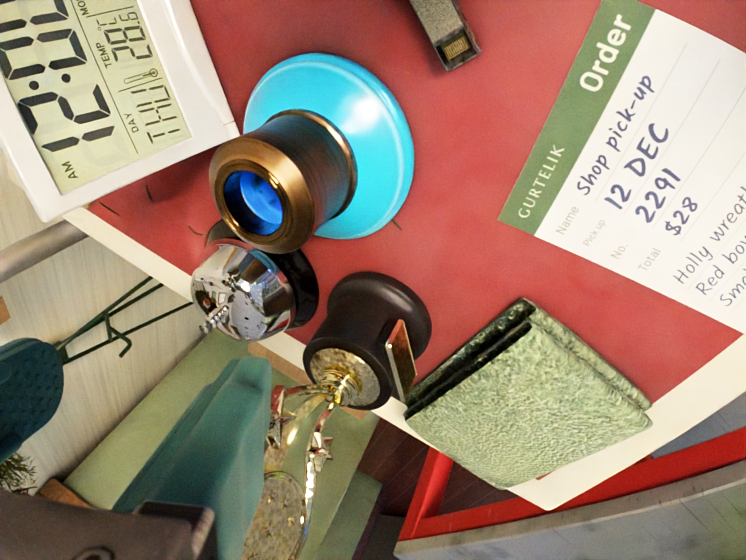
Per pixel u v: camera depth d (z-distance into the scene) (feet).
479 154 0.569
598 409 0.634
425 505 1.579
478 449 0.791
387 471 5.765
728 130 0.433
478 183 0.591
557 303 0.643
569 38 0.455
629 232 0.543
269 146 0.464
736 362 0.573
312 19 0.555
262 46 0.603
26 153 0.473
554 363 0.623
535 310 0.641
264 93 0.589
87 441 2.369
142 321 2.341
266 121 0.573
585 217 0.556
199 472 0.230
